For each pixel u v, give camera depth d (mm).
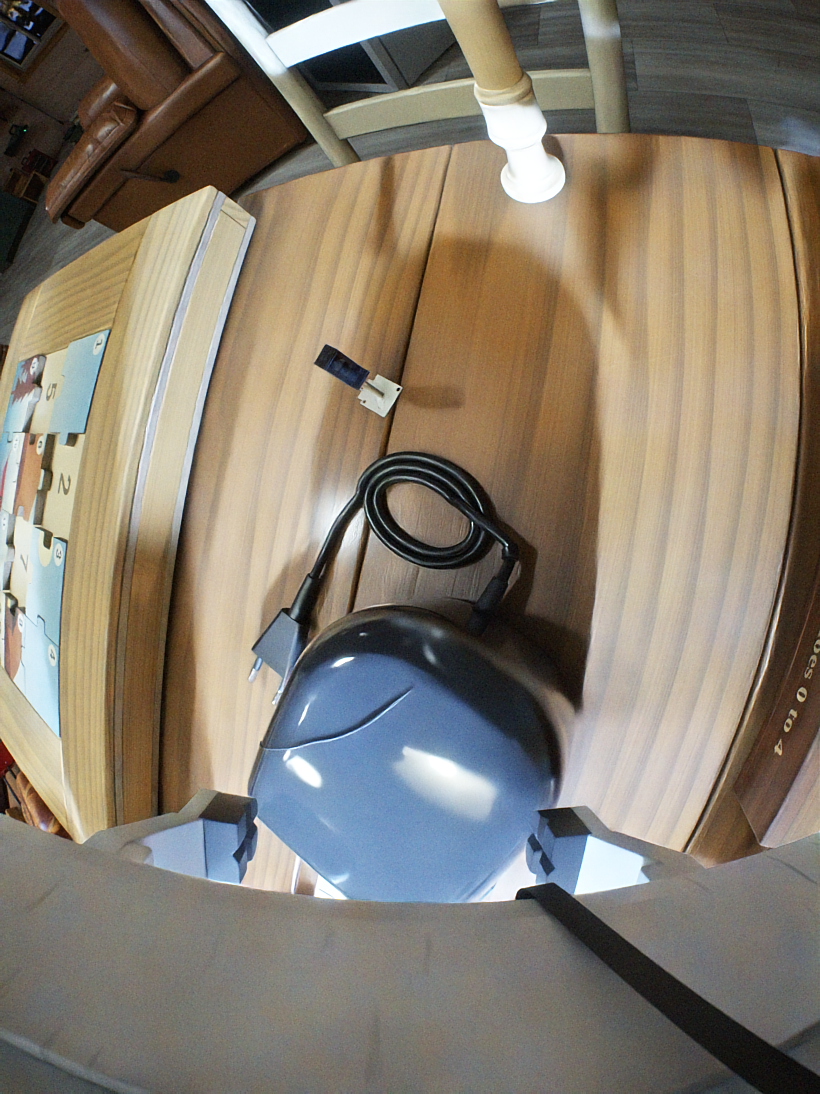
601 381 157
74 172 1013
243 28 273
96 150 964
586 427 159
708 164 129
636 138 145
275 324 238
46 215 2836
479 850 108
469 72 971
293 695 141
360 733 127
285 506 225
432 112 363
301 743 137
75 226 1226
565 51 822
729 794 123
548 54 847
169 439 239
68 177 1022
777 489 124
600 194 155
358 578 205
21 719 298
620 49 216
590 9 186
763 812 94
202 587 252
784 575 122
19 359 346
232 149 1172
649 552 147
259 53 306
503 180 168
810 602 113
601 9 182
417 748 119
